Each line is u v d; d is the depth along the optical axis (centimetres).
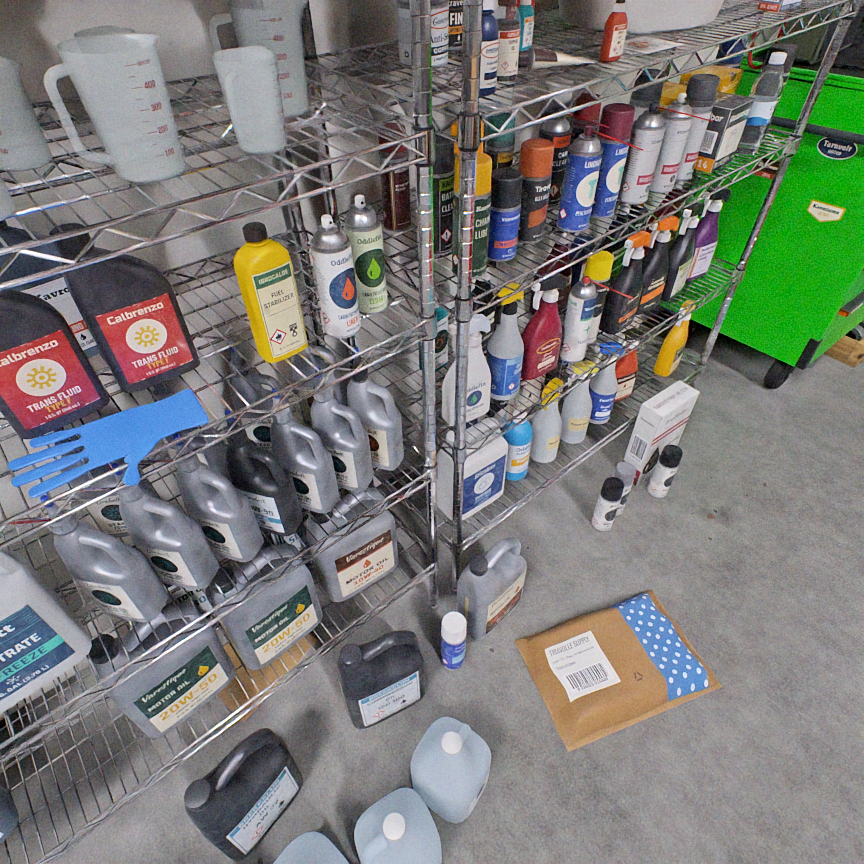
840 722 145.7
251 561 107.6
